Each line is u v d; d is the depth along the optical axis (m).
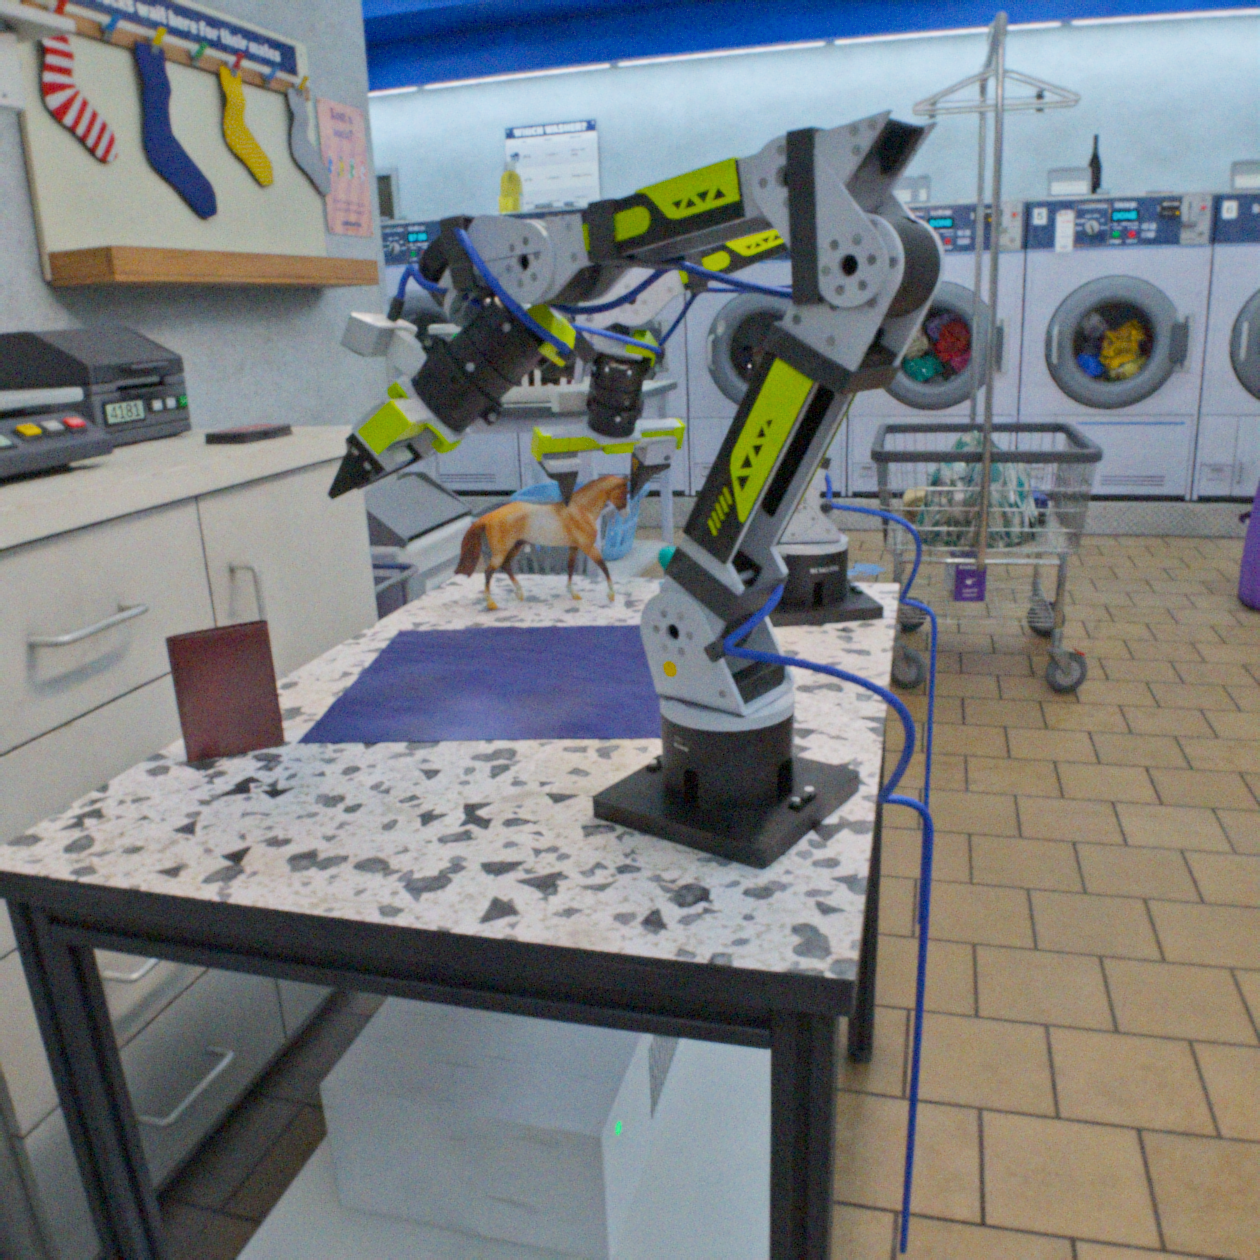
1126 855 2.030
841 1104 1.428
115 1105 0.799
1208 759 2.429
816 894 0.640
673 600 0.706
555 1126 0.902
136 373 1.481
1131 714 2.717
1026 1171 1.293
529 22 5.453
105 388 1.425
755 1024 0.599
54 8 1.775
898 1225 1.226
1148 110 5.758
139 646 1.161
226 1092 1.334
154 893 0.675
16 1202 1.034
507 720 0.938
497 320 0.747
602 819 0.746
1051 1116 1.381
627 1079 0.963
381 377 3.051
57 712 1.049
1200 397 4.556
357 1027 1.633
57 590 1.044
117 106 1.974
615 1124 0.927
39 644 1.006
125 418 1.461
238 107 2.291
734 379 5.020
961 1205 1.249
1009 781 2.374
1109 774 2.381
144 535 1.161
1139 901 1.871
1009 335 4.659
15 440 1.135
